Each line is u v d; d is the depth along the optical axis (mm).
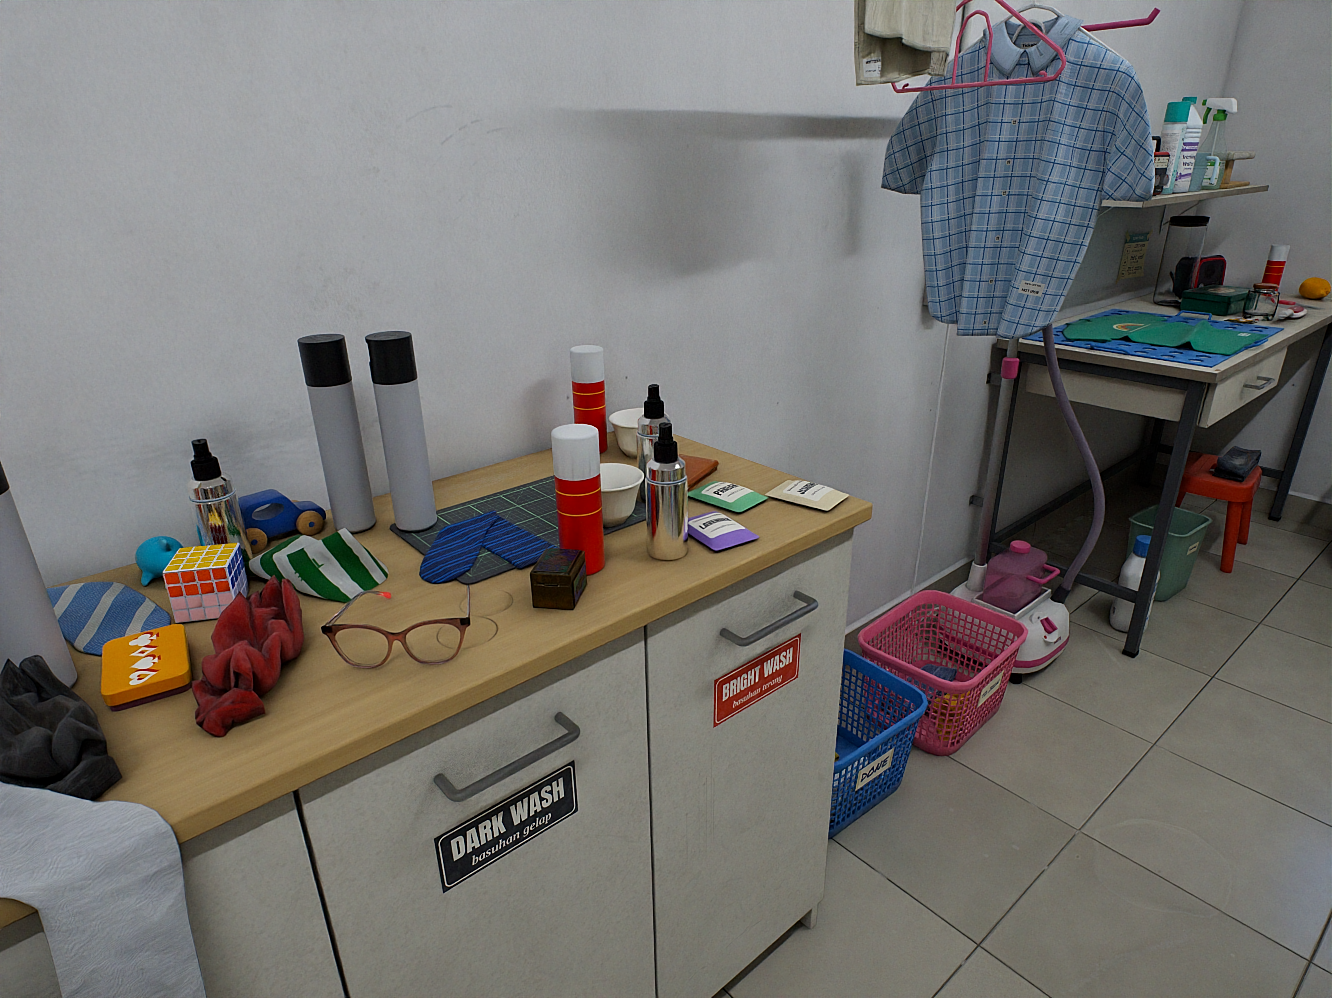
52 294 886
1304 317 2483
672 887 1112
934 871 1601
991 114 1504
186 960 627
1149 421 3355
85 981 577
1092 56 1398
